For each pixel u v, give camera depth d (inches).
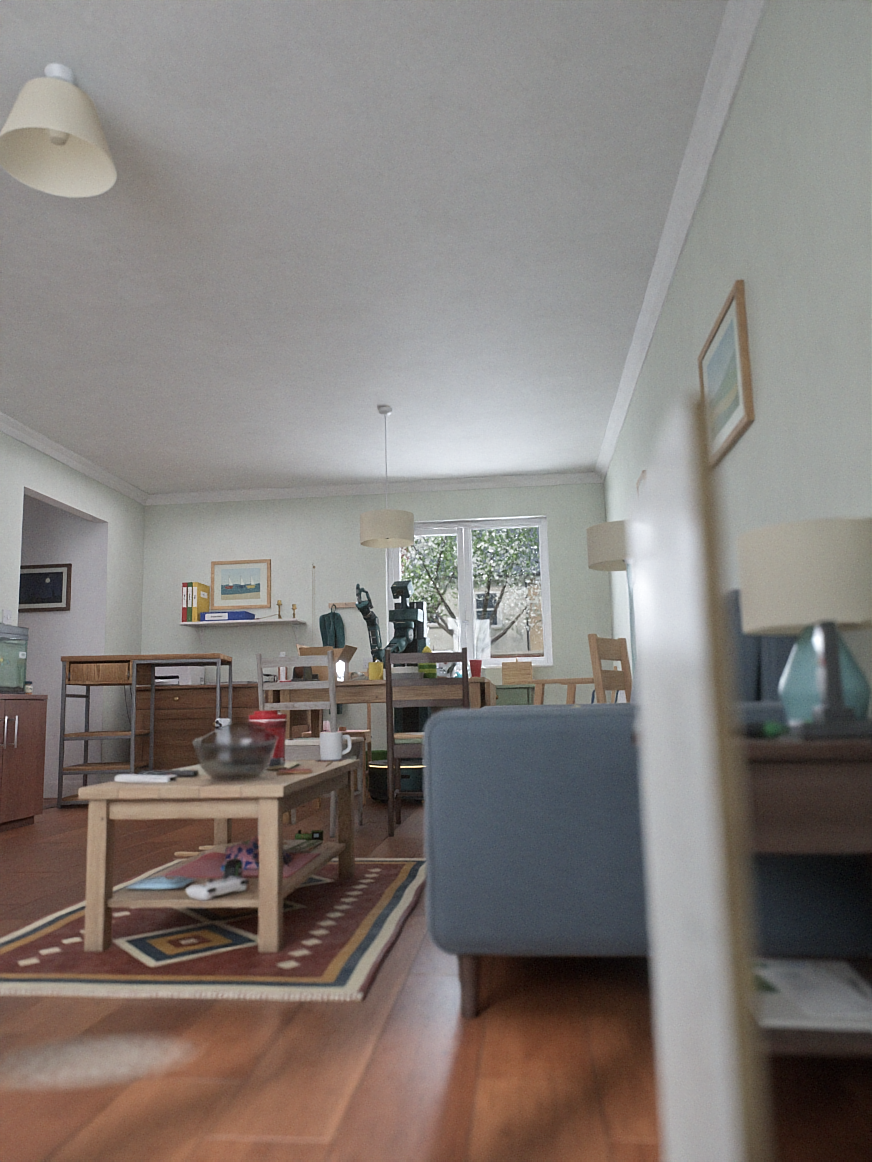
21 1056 60.00
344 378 183.46
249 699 249.81
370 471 256.62
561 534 263.77
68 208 119.31
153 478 258.64
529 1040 60.71
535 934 63.65
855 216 64.18
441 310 152.88
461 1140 47.00
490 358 174.67
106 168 96.86
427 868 66.21
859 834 44.88
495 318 156.57
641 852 63.63
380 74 95.40
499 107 101.14
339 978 74.33
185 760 249.61
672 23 89.18
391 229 126.50
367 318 155.34
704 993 19.49
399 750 160.36
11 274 136.83
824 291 71.15
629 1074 54.76
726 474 107.25
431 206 120.90
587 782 64.70
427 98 99.35
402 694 179.44
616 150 109.56
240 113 101.11
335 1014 66.71
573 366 179.87
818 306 72.68
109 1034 63.68
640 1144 46.14
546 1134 47.40
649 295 147.39
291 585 270.82
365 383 186.59
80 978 76.05
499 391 193.28
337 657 210.34
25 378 179.32
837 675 48.00
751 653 71.33
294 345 166.16
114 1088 54.52
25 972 78.39
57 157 97.72
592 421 215.56
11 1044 62.21
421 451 237.60
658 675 24.52
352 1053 59.13
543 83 97.39
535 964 78.24
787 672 57.54
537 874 64.13
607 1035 61.23
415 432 220.93
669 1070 25.31
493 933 63.96
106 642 250.80
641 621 27.66
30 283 139.83
